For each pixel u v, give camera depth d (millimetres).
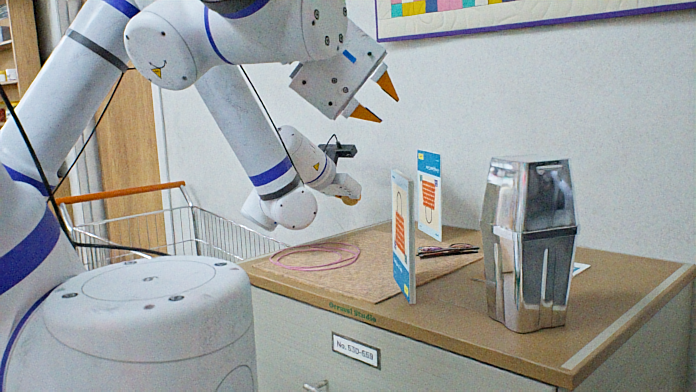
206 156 2380
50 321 409
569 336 853
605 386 851
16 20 3173
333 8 649
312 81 830
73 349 398
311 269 1196
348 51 820
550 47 1316
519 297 852
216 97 1175
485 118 1460
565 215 847
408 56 1595
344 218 1871
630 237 1260
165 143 2593
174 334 400
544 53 1328
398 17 1558
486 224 894
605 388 852
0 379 450
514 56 1380
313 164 1437
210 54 687
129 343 391
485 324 907
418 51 1569
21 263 465
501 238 864
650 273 1126
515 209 829
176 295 423
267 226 1404
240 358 447
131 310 397
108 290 439
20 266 465
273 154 1235
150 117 3607
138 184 3586
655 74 1175
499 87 1420
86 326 392
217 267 489
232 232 2220
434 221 1440
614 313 934
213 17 658
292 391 1181
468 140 1504
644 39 1179
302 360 1142
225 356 430
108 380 395
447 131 1545
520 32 1360
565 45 1292
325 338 1082
